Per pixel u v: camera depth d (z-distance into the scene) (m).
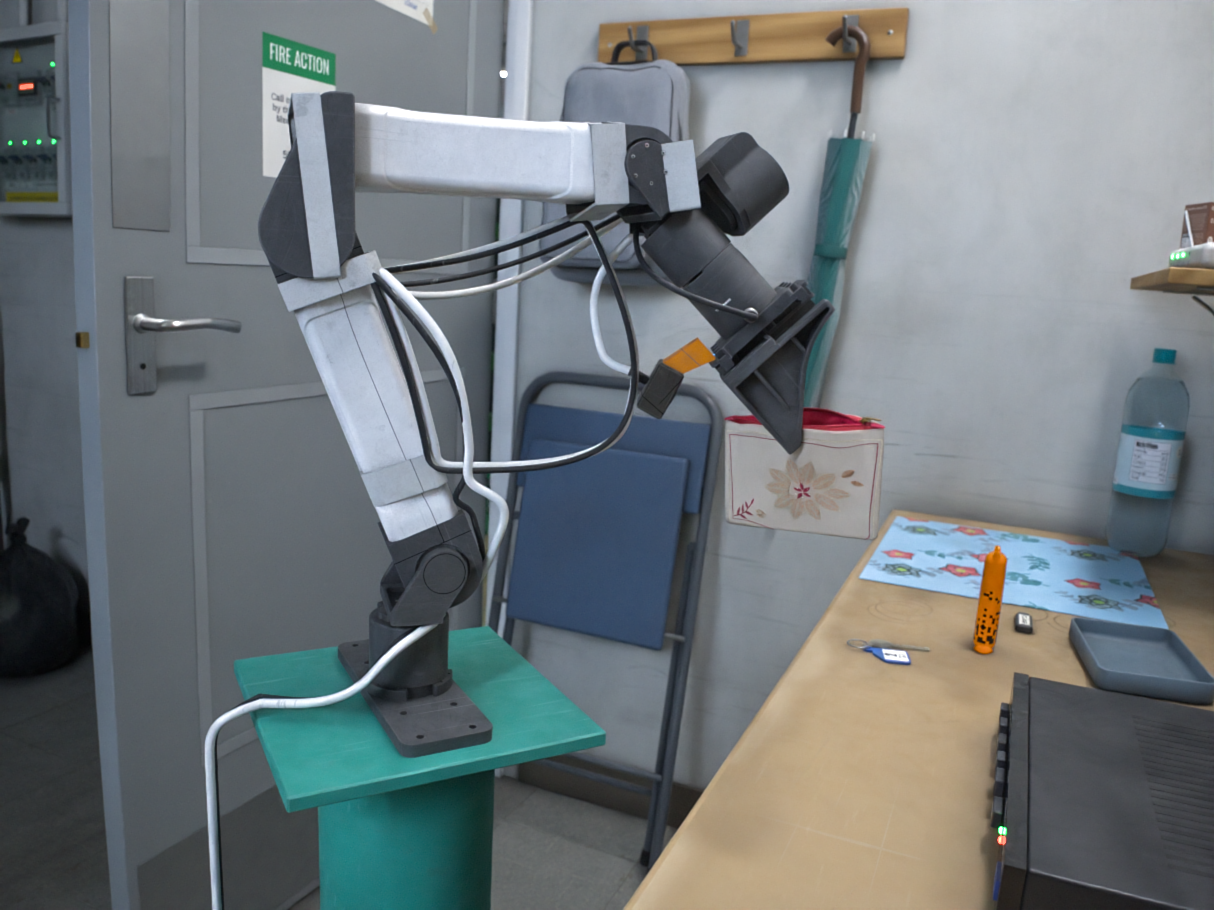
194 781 1.361
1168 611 1.147
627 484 1.761
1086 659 0.944
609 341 1.826
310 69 1.384
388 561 1.716
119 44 1.100
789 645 1.764
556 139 0.677
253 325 1.355
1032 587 1.212
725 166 0.735
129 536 1.211
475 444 1.926
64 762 2.005
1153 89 1.390
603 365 1.838
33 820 1.786
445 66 1.672
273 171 1.348
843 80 1.576
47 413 2.560
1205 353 1.414
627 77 1.602
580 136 0.677
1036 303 1.504
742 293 0.733
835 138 1.534
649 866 1.723
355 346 0.660
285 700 0.688
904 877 0.590
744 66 1.641
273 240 0.609
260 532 1.421
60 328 2.486
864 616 1.075
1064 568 1.309
